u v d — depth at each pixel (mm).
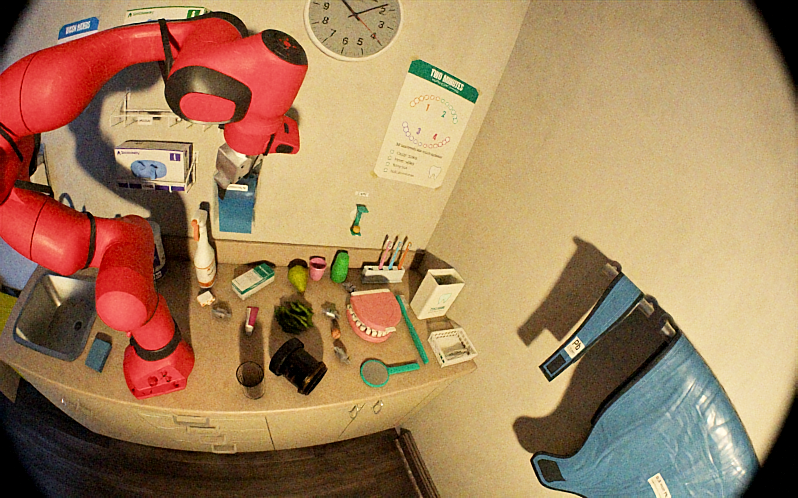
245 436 641
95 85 123
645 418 238
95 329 359
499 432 667
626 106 394
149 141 483
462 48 667
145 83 387
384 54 616
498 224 798
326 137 715
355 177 833
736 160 151
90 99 127
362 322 741
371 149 793
